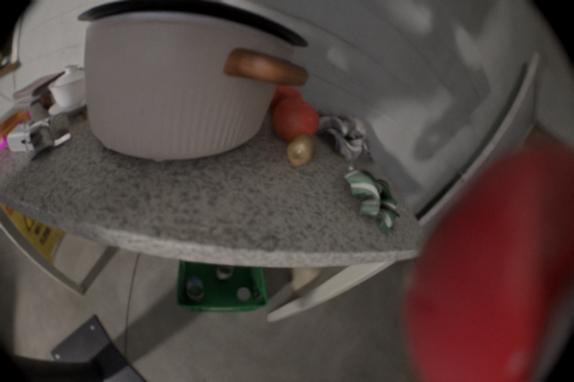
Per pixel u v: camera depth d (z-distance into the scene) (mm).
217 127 166
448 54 354
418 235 286
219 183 190
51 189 85
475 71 374
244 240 156
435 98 507
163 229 130
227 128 176
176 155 165
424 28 302
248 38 108
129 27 58
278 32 120
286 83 141
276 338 792
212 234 147
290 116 270
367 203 237
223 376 560
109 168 139
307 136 248
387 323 1044
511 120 358
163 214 139
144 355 471
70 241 579
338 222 221
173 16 67
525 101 256
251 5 280
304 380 650
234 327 763
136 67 85
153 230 125
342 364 760
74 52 173
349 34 357
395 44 367
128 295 626
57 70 169
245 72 126
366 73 450
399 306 1189
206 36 90
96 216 104
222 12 79
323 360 760
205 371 548
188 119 139
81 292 462
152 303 667
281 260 170
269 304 920
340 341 871
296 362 720
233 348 683
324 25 338
